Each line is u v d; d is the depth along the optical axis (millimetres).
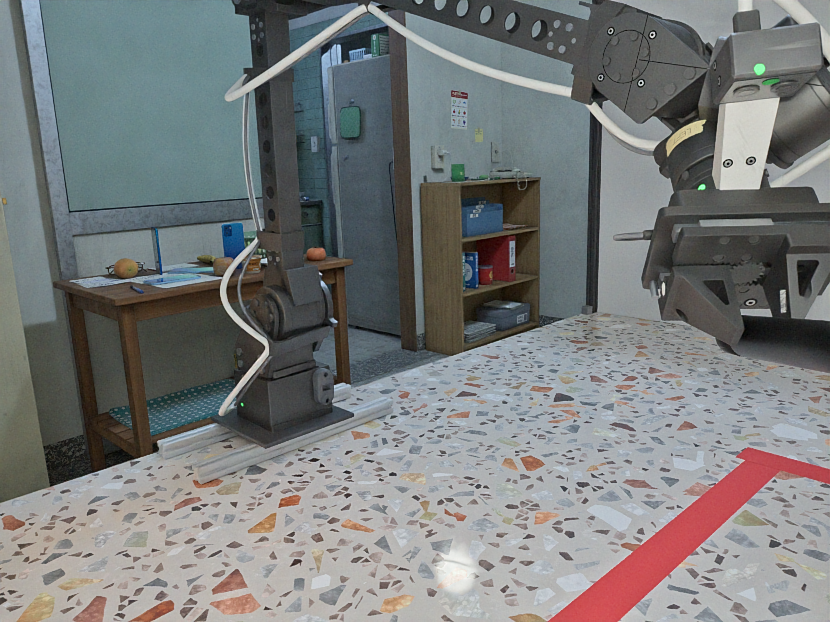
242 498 721
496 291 4267
